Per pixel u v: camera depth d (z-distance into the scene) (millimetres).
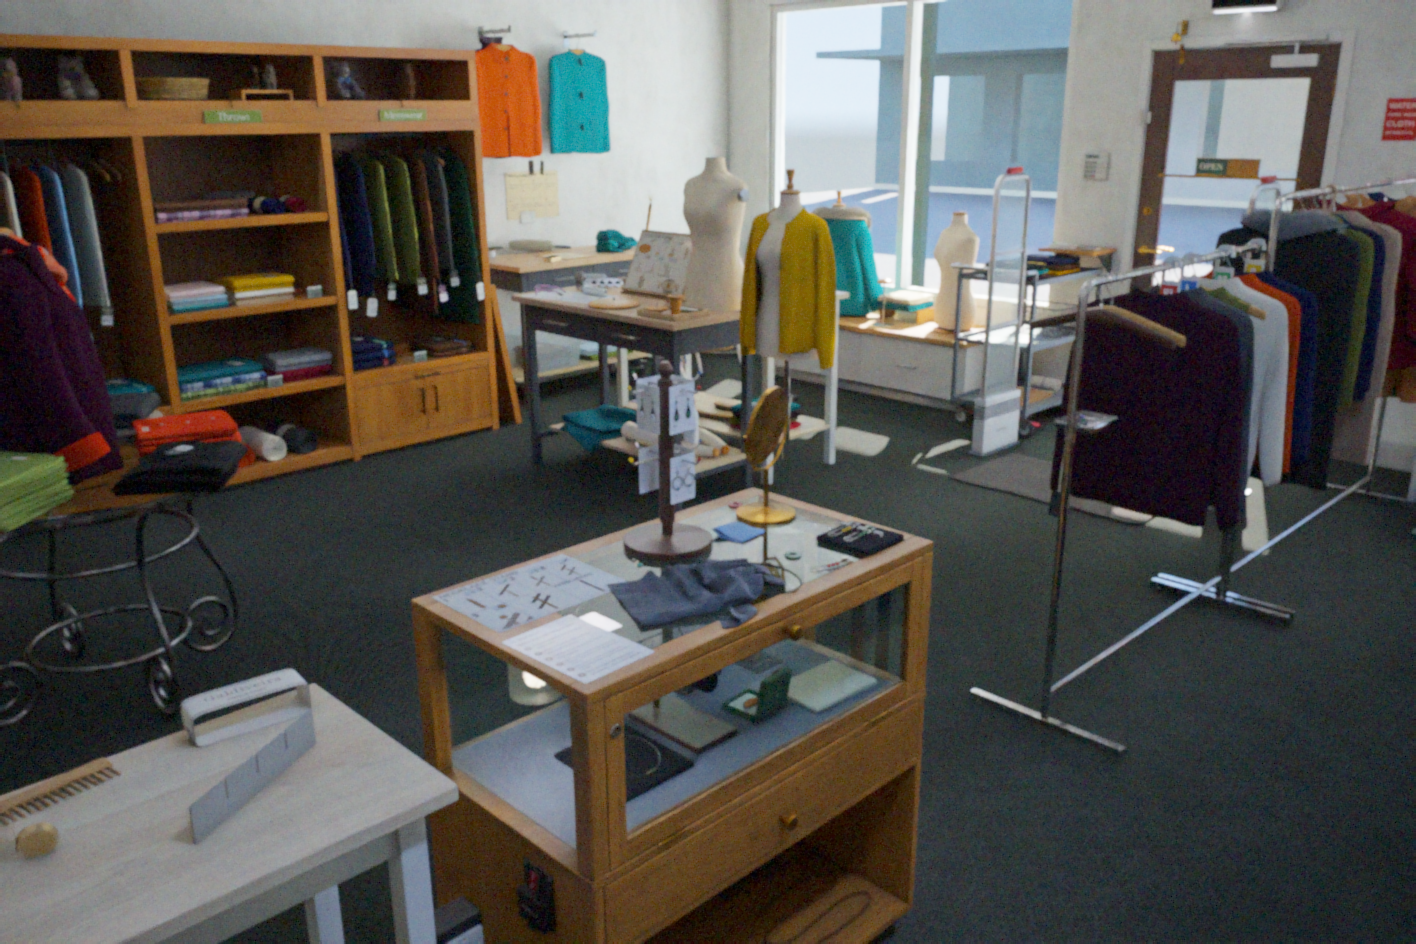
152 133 5110
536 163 7551
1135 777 3210
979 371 7030
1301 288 3730
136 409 3786
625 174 8094
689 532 2331
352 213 6021
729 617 1976
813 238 4703
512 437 6601
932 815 3044
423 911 1635
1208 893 2735
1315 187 5914
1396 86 5564
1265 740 3393
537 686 1935
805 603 2064
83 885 1383
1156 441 3476
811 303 4770
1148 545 4909
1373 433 5966
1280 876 2794
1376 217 4443
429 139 6576
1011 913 2672
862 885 2635
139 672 3853
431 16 6814
